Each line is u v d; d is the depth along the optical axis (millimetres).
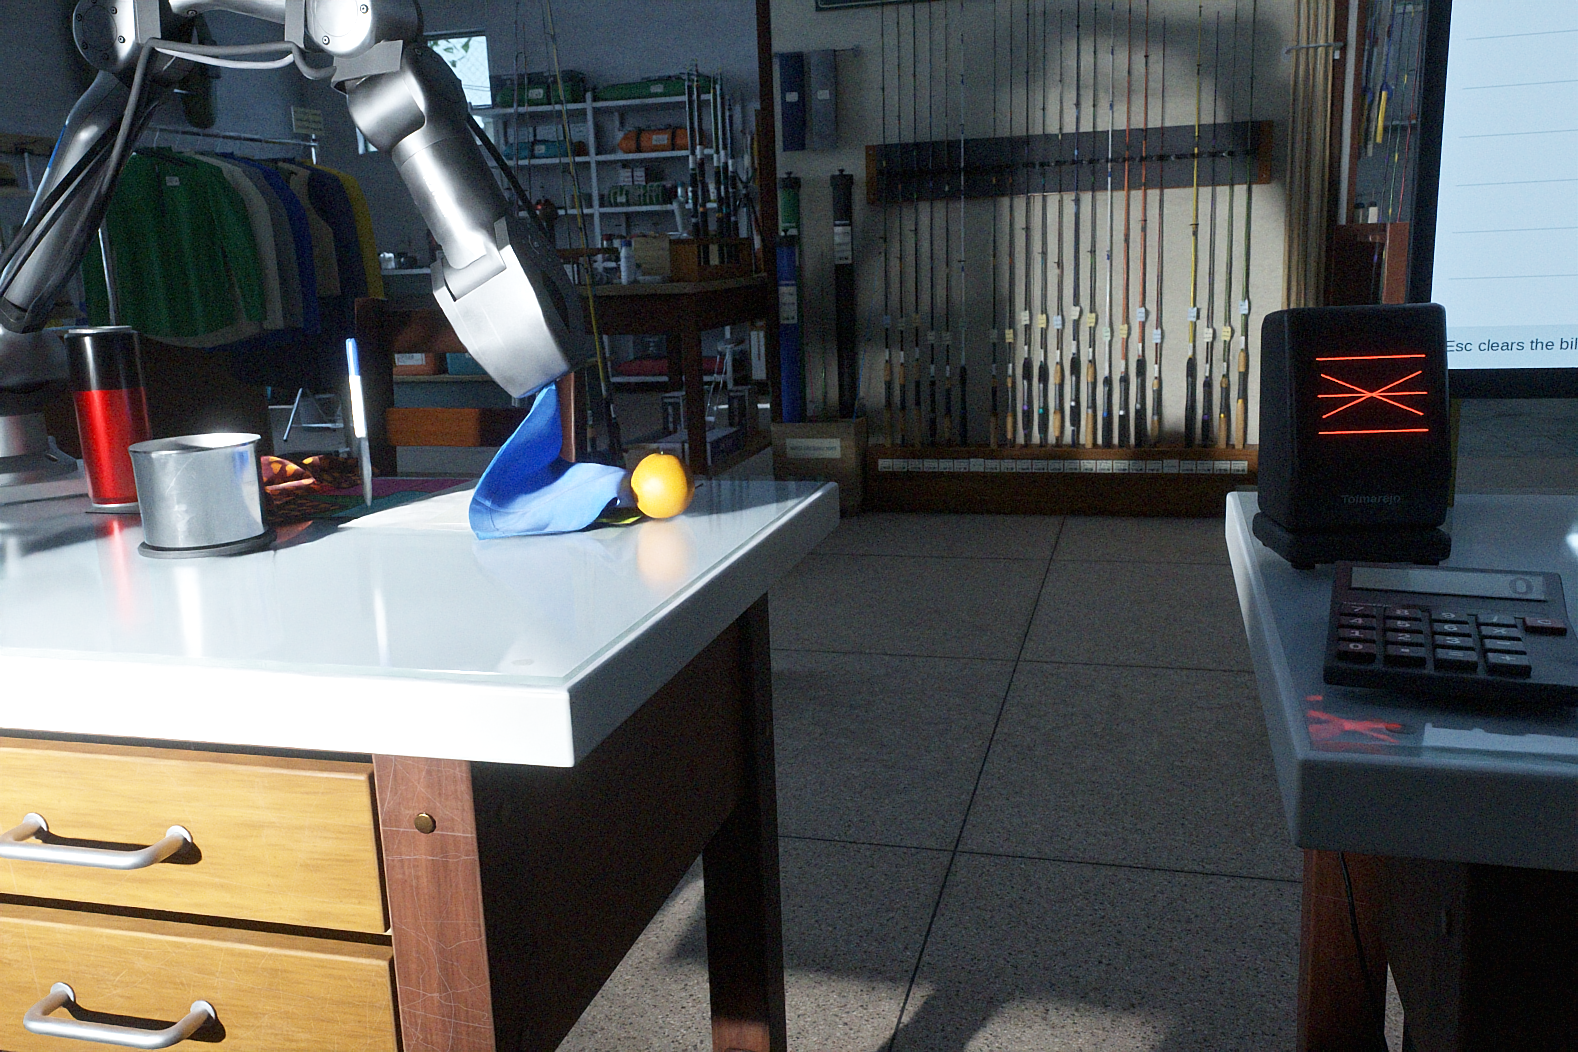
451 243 1030
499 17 9316
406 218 9837
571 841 846
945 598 3617
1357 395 783
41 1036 820
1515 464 5249
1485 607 660
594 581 861
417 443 1865
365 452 1082
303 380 5507
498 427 1822
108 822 769
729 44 8925
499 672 680
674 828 1030
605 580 863
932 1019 1668
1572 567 804
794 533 1045
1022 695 2829
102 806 768
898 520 4653
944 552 4150
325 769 725
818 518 1118
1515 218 831
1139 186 4430
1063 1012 1673
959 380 4765
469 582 872
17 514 1183
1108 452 4542
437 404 6973
